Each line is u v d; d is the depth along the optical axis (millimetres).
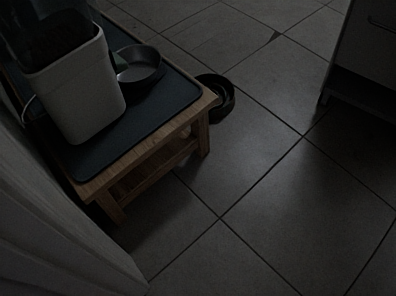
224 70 1196
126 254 733
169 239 829
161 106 751
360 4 705
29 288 332
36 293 352
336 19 1398
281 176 928
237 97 1113
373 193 880
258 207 875
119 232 842
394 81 805
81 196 623
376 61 797
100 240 496
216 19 1398
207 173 943
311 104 1086
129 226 852
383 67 796
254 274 767
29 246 287
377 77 832
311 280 749
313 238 814
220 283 757
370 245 790
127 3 1523
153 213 874
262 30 1343
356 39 786
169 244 821
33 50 566
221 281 760
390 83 818
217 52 1259
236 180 927
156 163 844
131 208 883
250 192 902
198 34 1334
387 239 796
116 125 723
